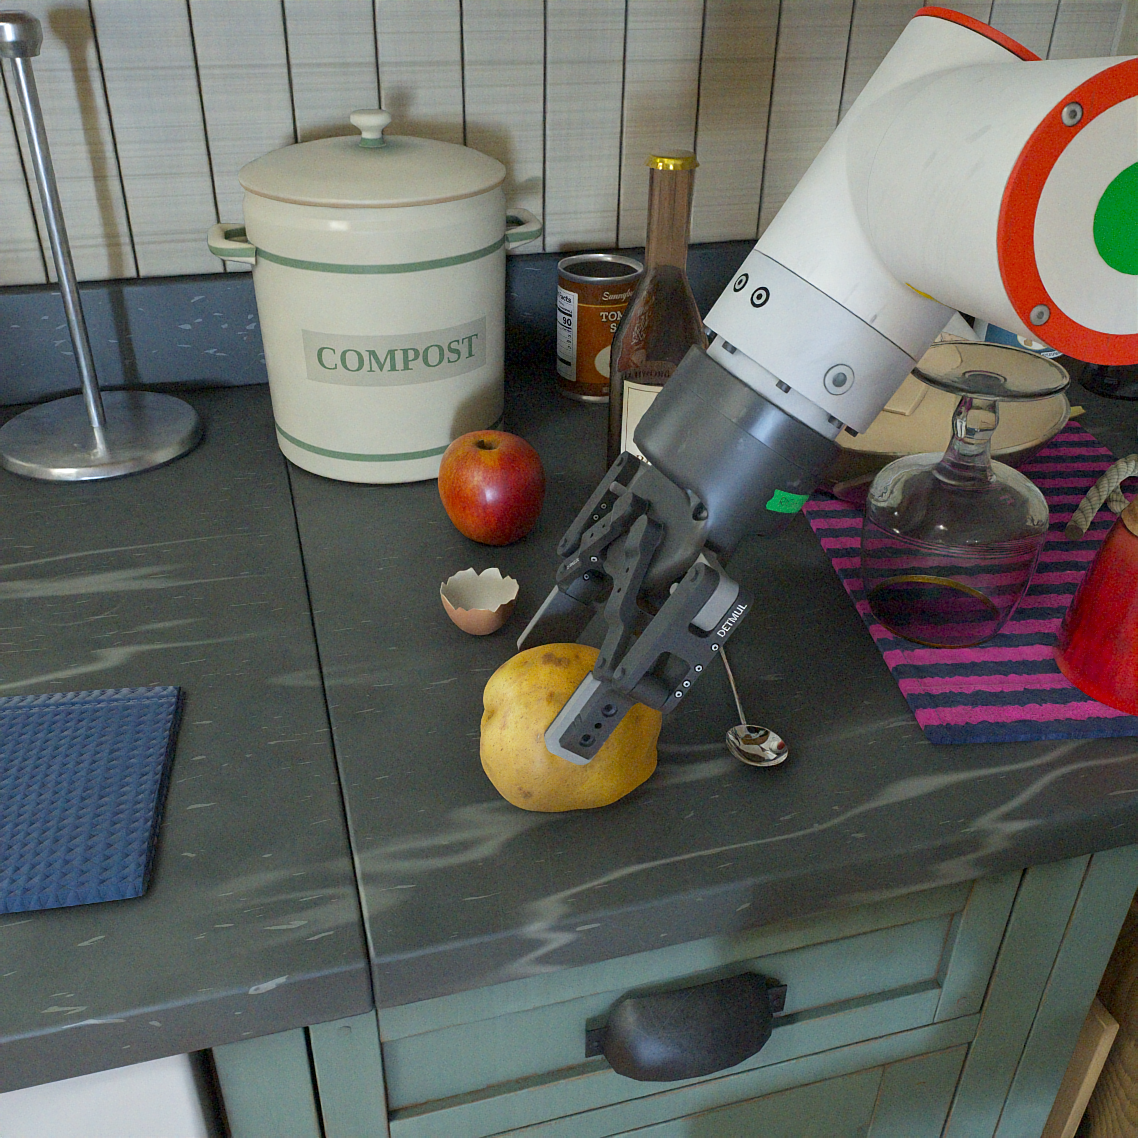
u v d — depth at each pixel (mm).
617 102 919
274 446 841
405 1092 554
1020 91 314
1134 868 617
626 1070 556
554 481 799
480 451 687
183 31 811
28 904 456
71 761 529
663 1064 550
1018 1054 685
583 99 911
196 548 711
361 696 585
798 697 590
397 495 777
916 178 351
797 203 427
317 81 851
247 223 738
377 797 520
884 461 687
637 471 528
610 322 889
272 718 568
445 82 876
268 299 747
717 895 478
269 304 748
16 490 774
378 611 653
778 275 422
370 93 865
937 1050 660
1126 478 808
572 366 914
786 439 430
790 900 494
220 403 909
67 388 900
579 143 927
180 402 878
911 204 354
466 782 530
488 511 684
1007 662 612
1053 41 996
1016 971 637
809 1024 608
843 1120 668
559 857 490
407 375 747
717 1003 560
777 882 485
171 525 736
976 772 542
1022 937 622
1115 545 567
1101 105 288
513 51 878
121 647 618
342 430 766
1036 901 608
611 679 447
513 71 886
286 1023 446
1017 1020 664
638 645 431
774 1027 603
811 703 586
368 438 767
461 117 892
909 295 411
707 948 551
